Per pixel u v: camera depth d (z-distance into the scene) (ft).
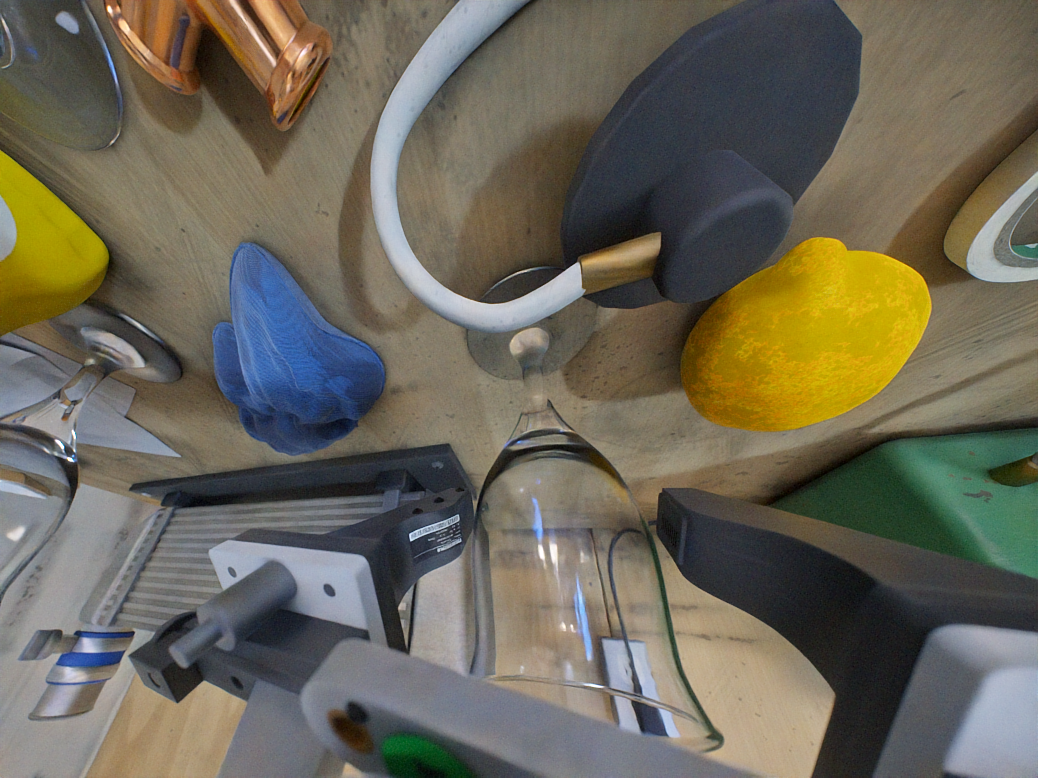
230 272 0.510
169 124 0.371
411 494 1.077
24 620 2.083
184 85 0.309
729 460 0.960
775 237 0.234
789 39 0.212
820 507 0.940
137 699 2.413
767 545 0.198
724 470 1.019
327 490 1.388
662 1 0.273
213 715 2.111
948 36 0.277
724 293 0.498
